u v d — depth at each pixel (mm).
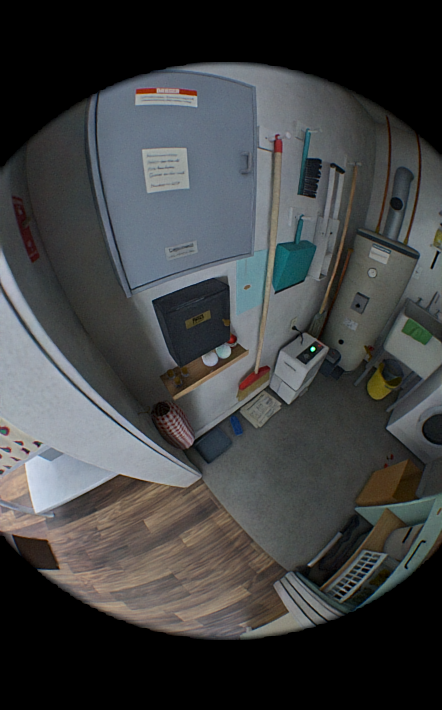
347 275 1152
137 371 597
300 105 239
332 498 895
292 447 1196
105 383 300
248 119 197
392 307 1004
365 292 1035
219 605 399
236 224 381
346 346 1377
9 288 90
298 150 403
